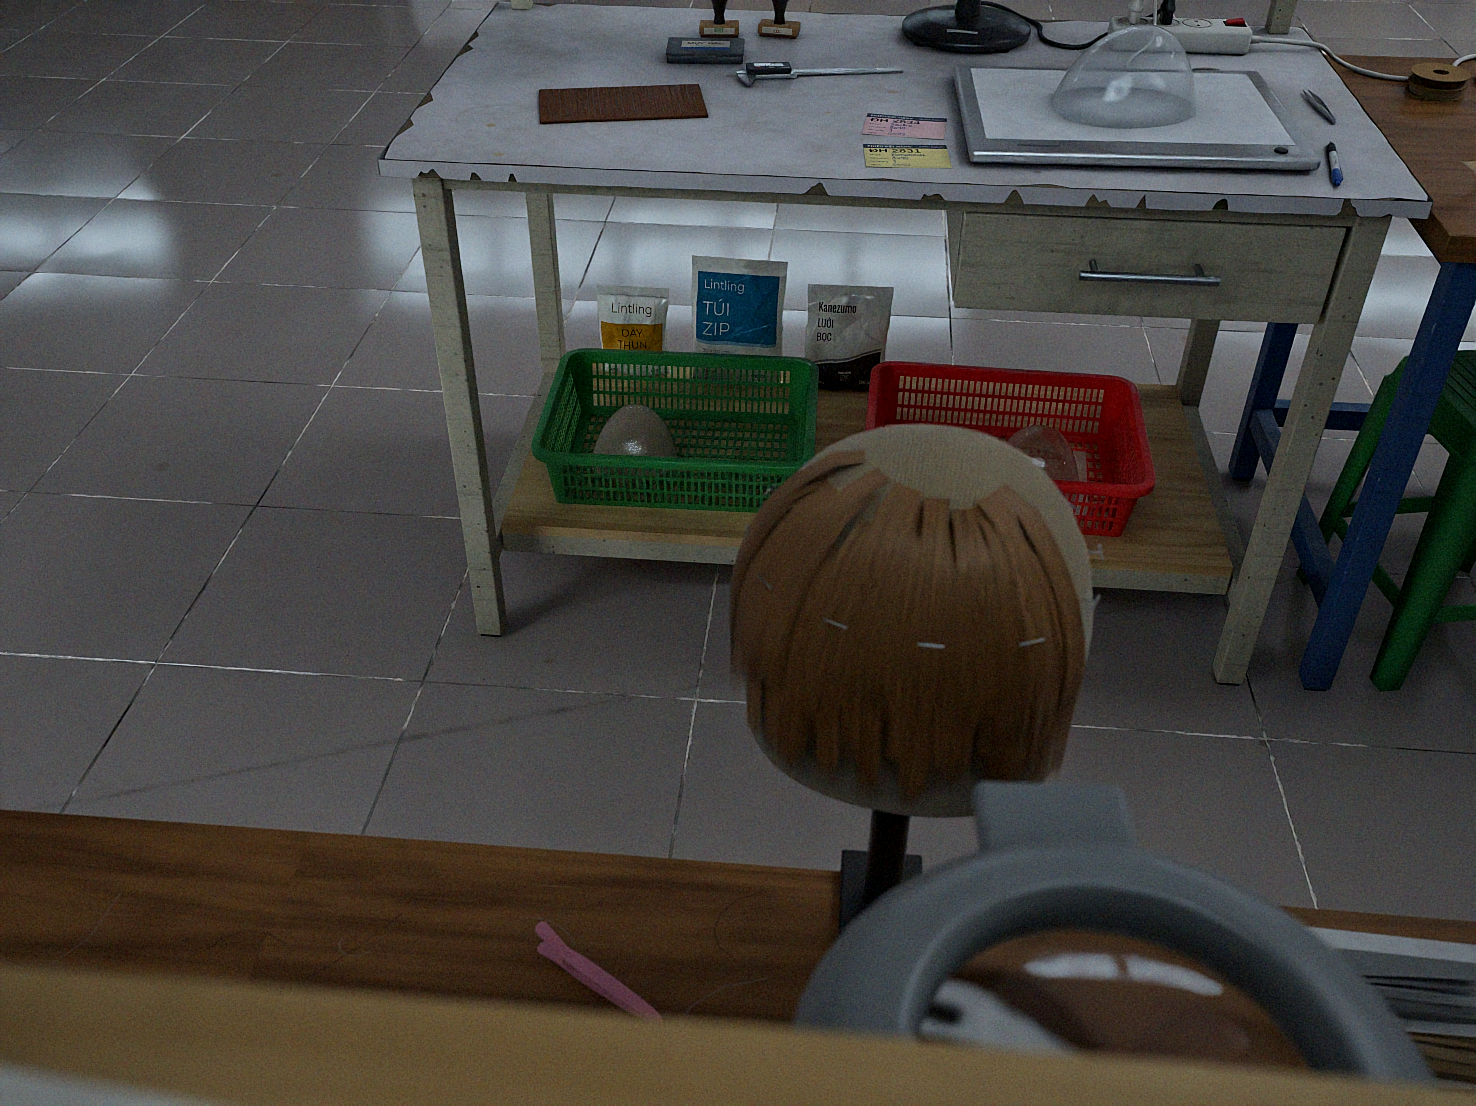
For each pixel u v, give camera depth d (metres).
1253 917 0.338
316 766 1.977
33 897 0.831
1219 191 1.628
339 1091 0.167
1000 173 1.668
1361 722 2.062
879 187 1.654
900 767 0.642
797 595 0.619
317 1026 0.174
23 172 3.663
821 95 1.879
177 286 3.155
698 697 2.094
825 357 2.431
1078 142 1.692
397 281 3.186
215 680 2.119
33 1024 0.174
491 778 1.960
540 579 2.319
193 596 2.277
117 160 3.734
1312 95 1.876
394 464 2.589
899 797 0.665
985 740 0.626
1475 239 1.629
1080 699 2.097
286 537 2.407
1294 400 1.837
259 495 2.507
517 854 0.858
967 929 0.338
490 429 2.688
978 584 0.592
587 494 2.207
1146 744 2.022
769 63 1.937
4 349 2.920
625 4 4.894
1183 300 1.740
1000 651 0.600
